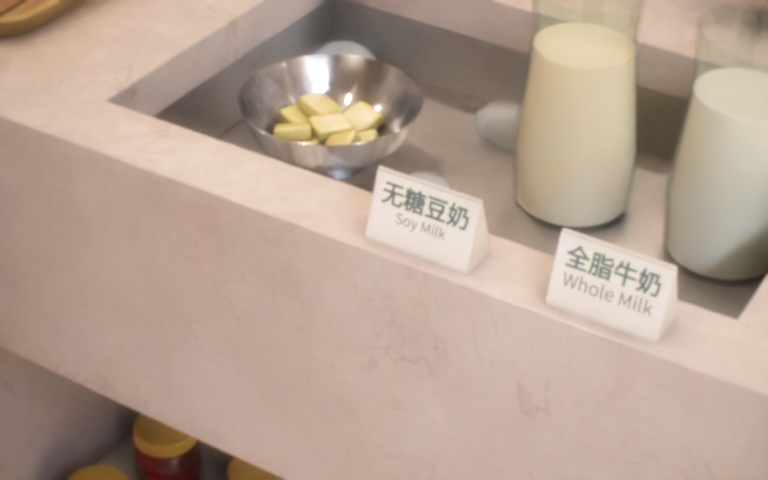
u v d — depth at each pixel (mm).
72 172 1107
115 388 1210
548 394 960
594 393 939
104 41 1220
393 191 975
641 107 1263
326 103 1271
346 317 1025
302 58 1288
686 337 912
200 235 1064
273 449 1137
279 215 1014
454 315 970
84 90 1152
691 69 1220
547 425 974
